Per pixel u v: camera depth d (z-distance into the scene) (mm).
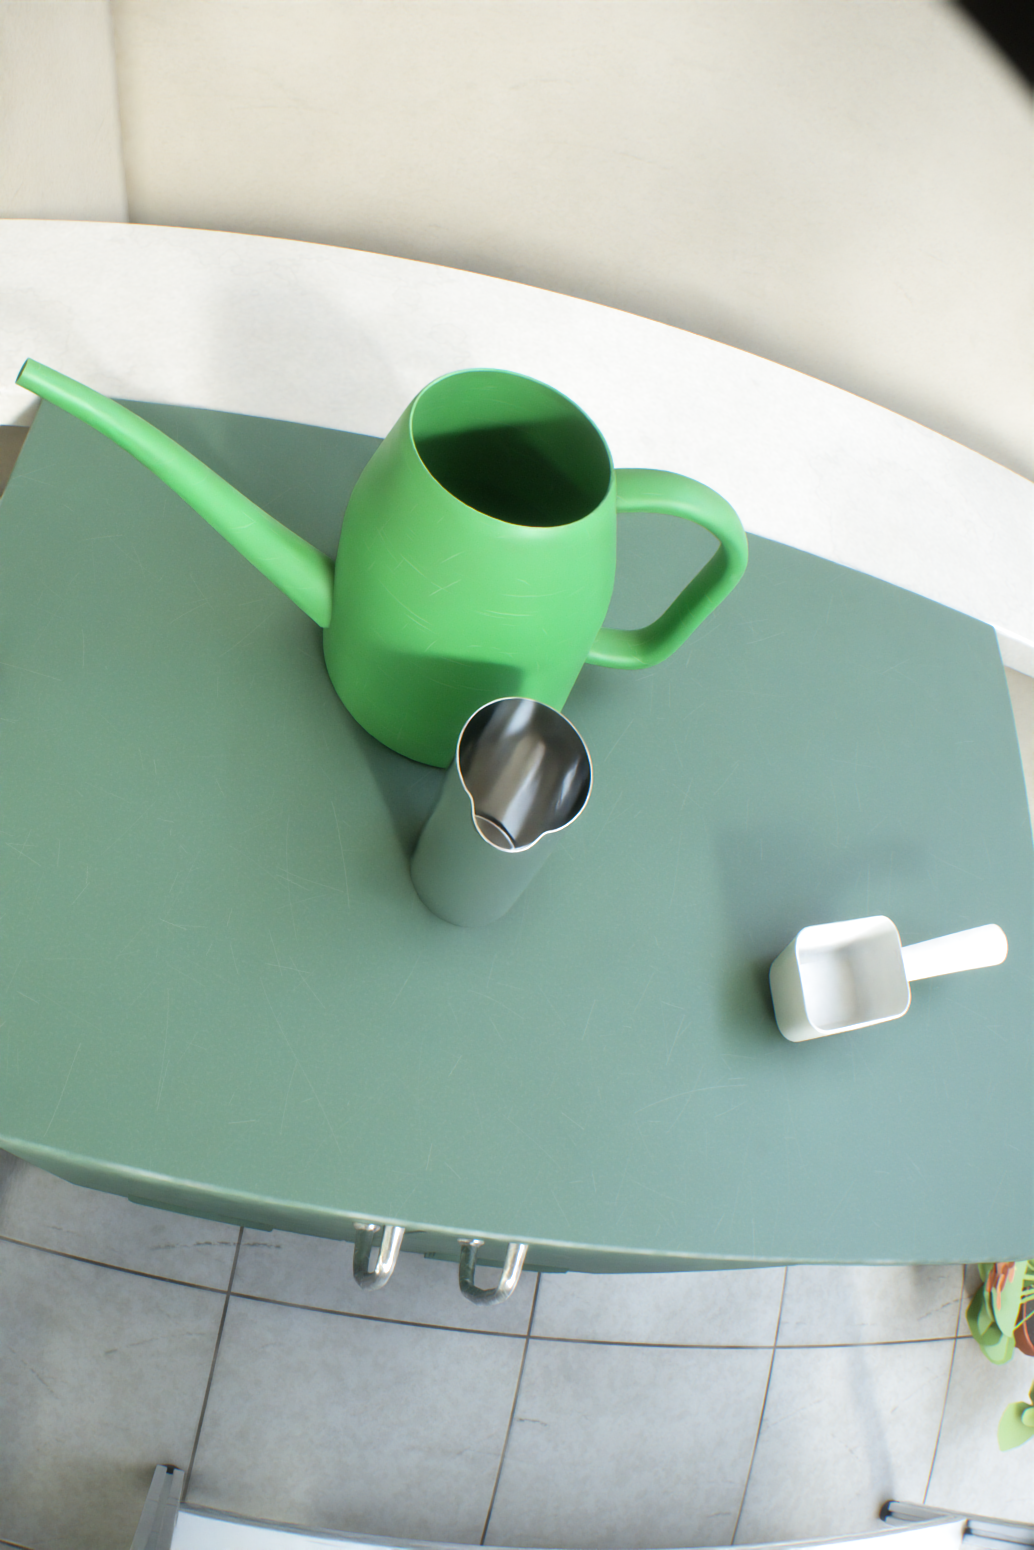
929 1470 958
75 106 844
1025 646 516
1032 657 521
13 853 464
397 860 459
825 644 502
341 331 604
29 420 612
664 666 496
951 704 486
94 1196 1215
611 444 565
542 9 739
